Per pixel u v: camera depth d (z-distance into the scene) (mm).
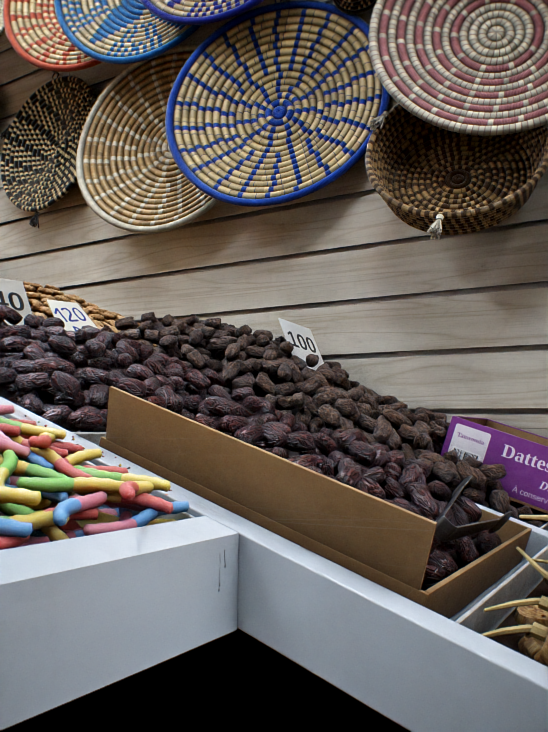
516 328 1134
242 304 1434
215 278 1478
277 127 1374
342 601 416
